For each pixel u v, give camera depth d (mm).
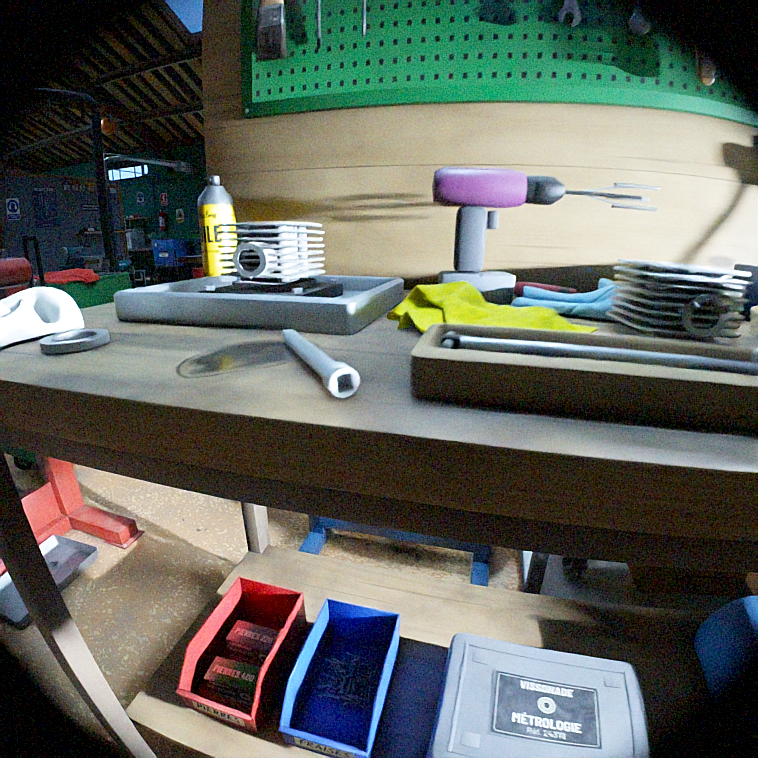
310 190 748
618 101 570
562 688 629
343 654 776
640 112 579
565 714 584
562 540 231
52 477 1284
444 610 888
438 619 865
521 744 544
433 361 225
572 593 1018
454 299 431
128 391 240
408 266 752
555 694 619
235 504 1560
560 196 558
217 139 755
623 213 637
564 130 617
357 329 397
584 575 1077
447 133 662
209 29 684
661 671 709
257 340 367
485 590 942
